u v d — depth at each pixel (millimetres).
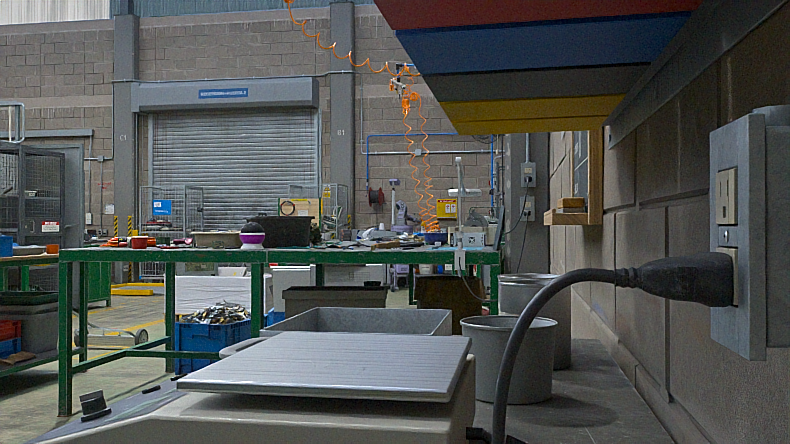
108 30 13230
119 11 13185
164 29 13047
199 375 511
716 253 356
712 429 577
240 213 12688
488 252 3409
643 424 711
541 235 3436
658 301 777
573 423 715
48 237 8070
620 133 1040
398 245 3929
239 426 468
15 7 13564
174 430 476
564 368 993
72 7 13342
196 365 4763
